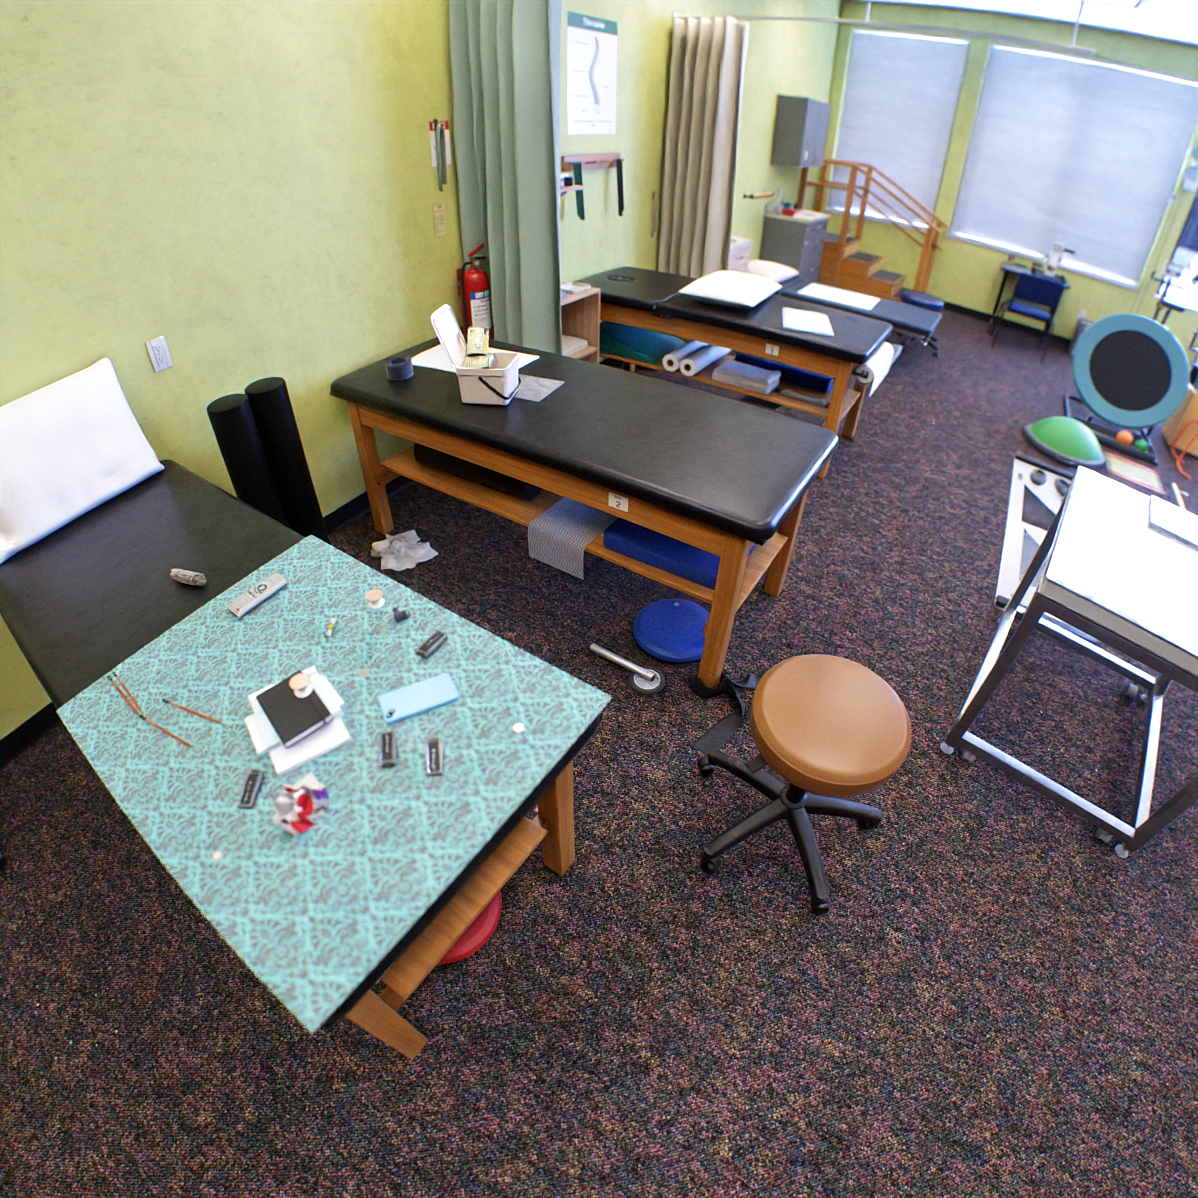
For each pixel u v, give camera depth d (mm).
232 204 1807
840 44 5333
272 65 1657
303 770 1044
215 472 2223
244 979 1391
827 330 2928
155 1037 1246
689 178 3764
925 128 5444
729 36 3053
